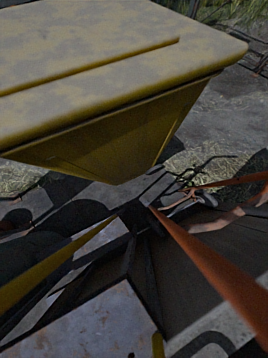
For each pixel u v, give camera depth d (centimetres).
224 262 9.6
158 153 55.8
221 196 94.2
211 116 123.8
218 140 113.1
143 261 58.6
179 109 26.6
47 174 104.3
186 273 38.8
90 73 15.4
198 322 25.1
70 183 100.5
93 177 43.5
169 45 17.4
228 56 17.2
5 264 49.9
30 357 23.3
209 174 101.0
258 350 45.6
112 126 21.3
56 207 93.7
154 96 18.1
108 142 25.9
